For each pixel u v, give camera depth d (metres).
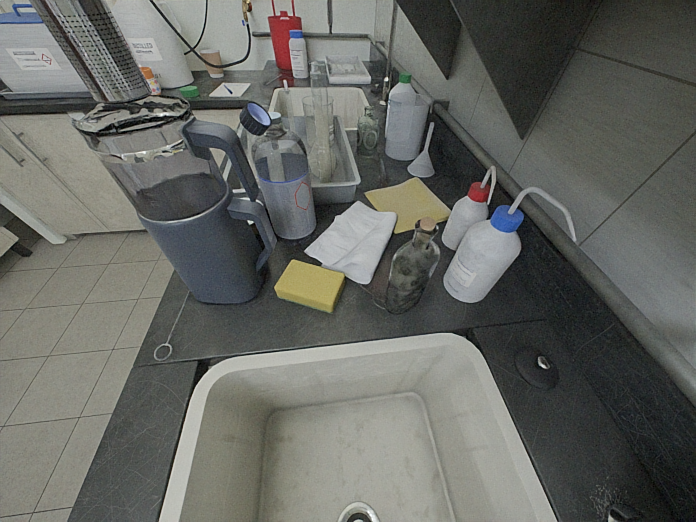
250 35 1.297
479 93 0.547
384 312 0.399
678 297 0.255
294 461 0.491
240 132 0.675
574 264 0.320
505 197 0.467
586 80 0.326
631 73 0.277
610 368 0.307
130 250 1.648
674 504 0.253
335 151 0.738
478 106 0.554
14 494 0.875
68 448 0.967
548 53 0.342
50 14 0.161
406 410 0.555
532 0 0.297
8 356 1.183
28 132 1.171
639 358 0.276
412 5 0.550
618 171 0.299
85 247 1.653
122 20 1.029
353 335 0.372
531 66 0.352
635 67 0.273
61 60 1.030
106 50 0.183
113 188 1.442
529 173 0.432
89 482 0.257
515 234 0.327
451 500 0.454
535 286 0.414
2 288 1.426
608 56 0.298
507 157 0.480
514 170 0.466
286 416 0.540
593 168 0.327
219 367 0.338
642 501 0.260
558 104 0.368
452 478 0.444
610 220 0.312
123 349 1.226
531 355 0.353
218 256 0.317
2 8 1.134
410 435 0.525
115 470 0.264
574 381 0.339
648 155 0.269
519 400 0.322
